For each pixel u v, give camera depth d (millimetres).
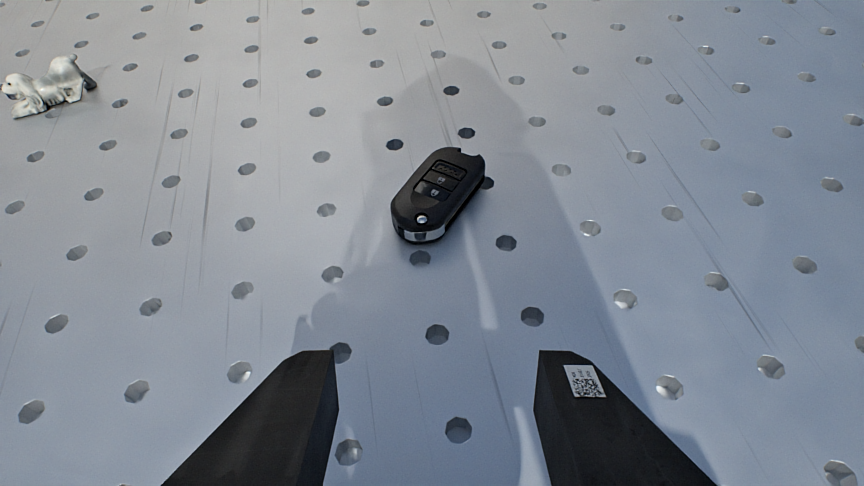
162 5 527
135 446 255
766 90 393
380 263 315
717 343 271
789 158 349
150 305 312
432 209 314
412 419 256
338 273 321
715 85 400
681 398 255
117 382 277
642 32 450
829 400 250
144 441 256
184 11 517
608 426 143
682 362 266
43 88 417
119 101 434
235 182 364
